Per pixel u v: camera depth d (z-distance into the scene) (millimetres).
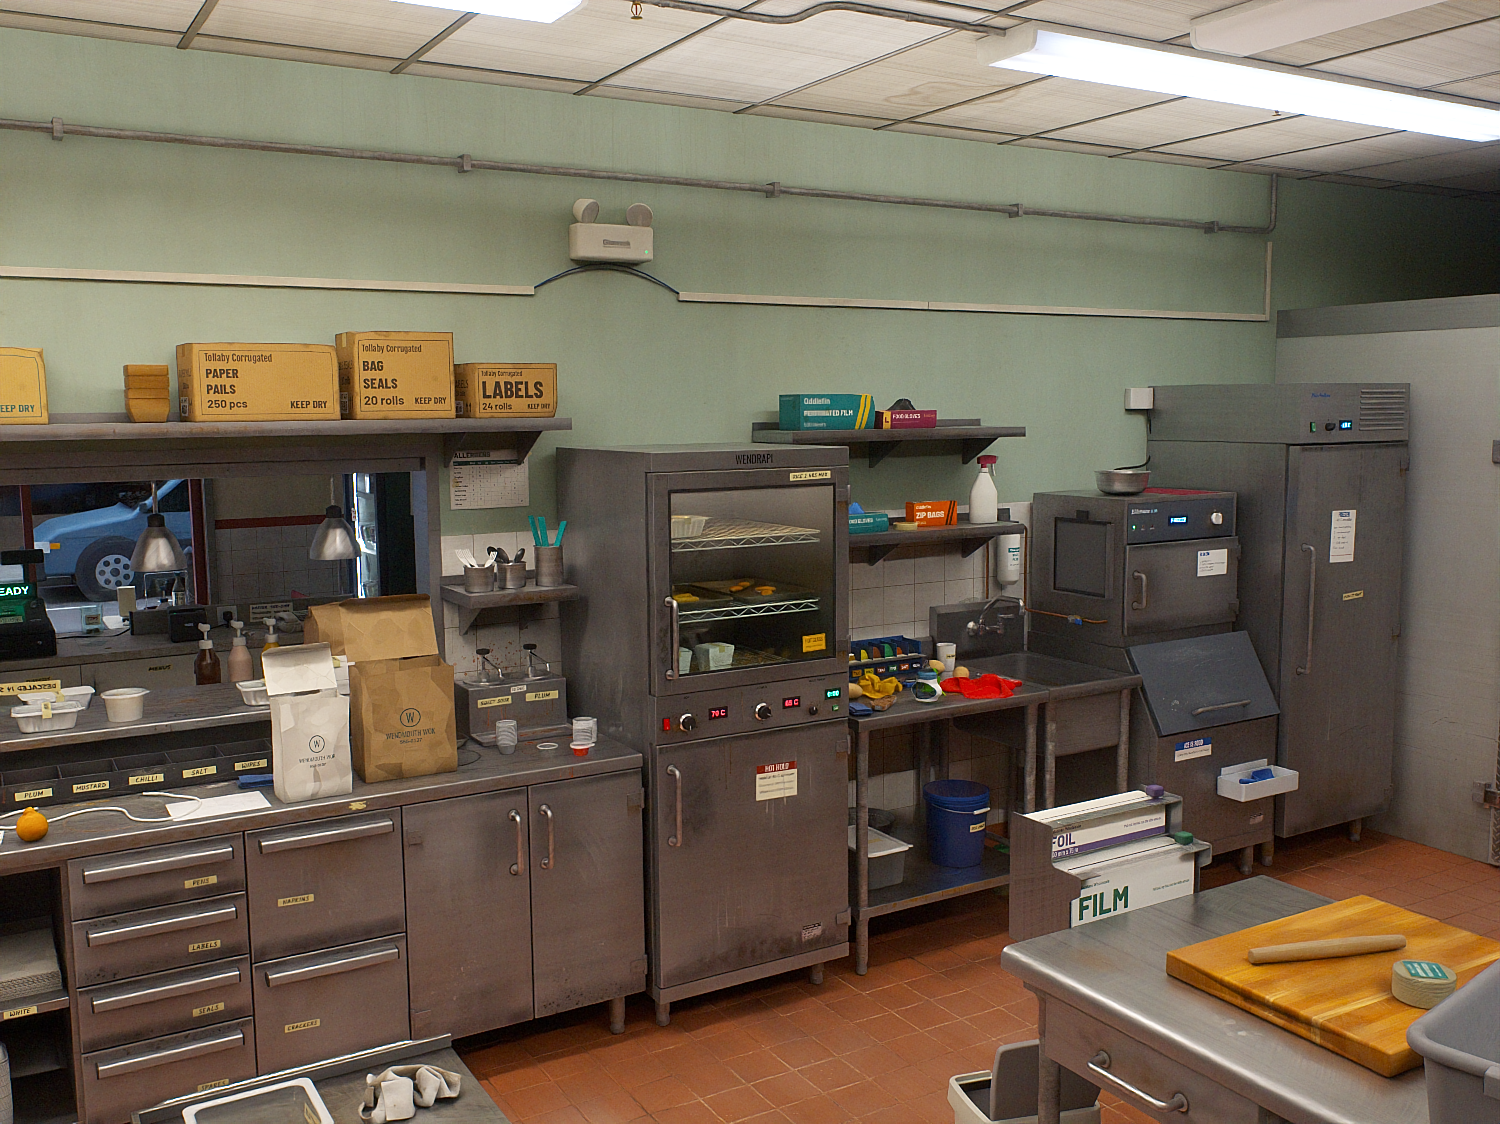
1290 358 6268
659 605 3955
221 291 3952
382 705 3726
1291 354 6262
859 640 5195
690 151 4683
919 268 5234
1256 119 4952
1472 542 5577
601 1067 3964
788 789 4254
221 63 3891
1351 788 5668
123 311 3824
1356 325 5962
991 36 3767
